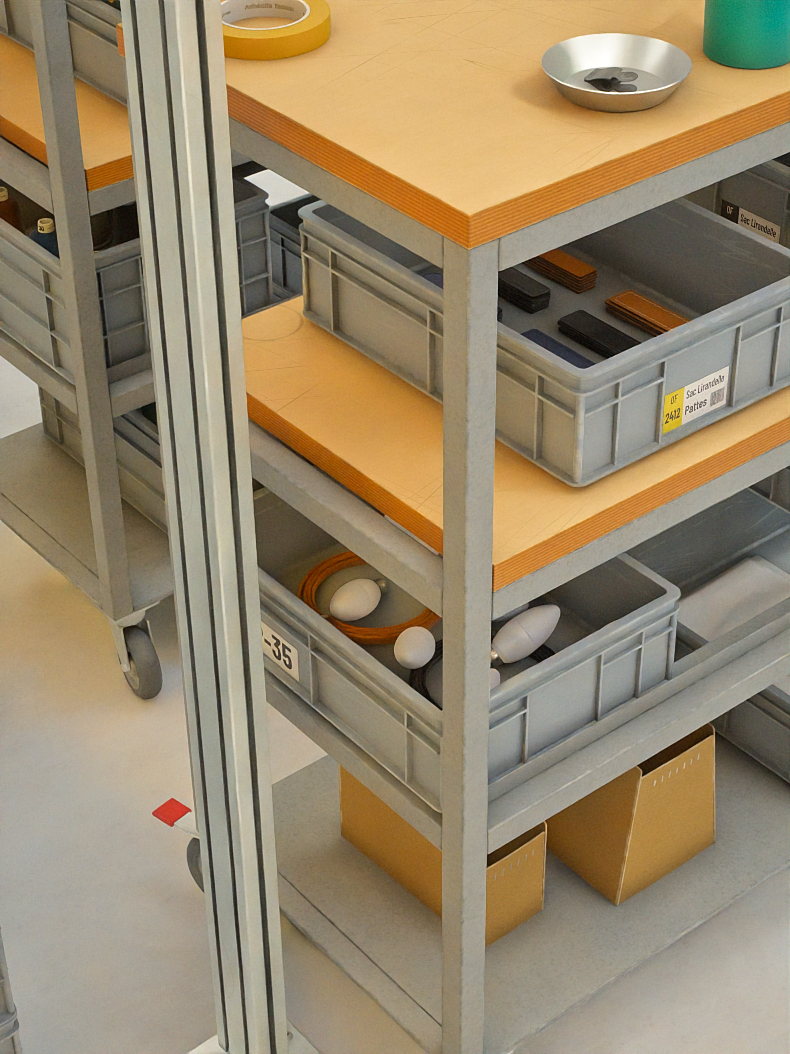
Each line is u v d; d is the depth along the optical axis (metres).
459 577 1.659
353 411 1.864
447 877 1.874
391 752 1.897
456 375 1.552
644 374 1.742
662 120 1.586
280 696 2.009
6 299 2.526
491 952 2.152
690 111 1.599
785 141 1.658
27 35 2.543
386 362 1.911
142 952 2.344
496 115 1.597
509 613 2.055
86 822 2.518
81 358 2.403
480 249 1.486
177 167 1.575
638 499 1.757
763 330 1.817
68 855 2.472
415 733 1.834
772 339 1.840
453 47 1.709
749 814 2.317
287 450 1.863
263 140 1.643
